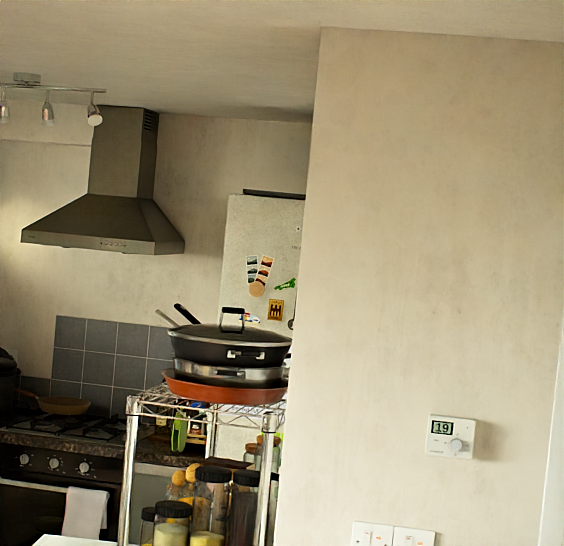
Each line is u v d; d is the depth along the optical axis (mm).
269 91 4088
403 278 2571
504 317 2534
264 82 3816
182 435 3269
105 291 5591
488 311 2540
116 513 4987
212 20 2638
